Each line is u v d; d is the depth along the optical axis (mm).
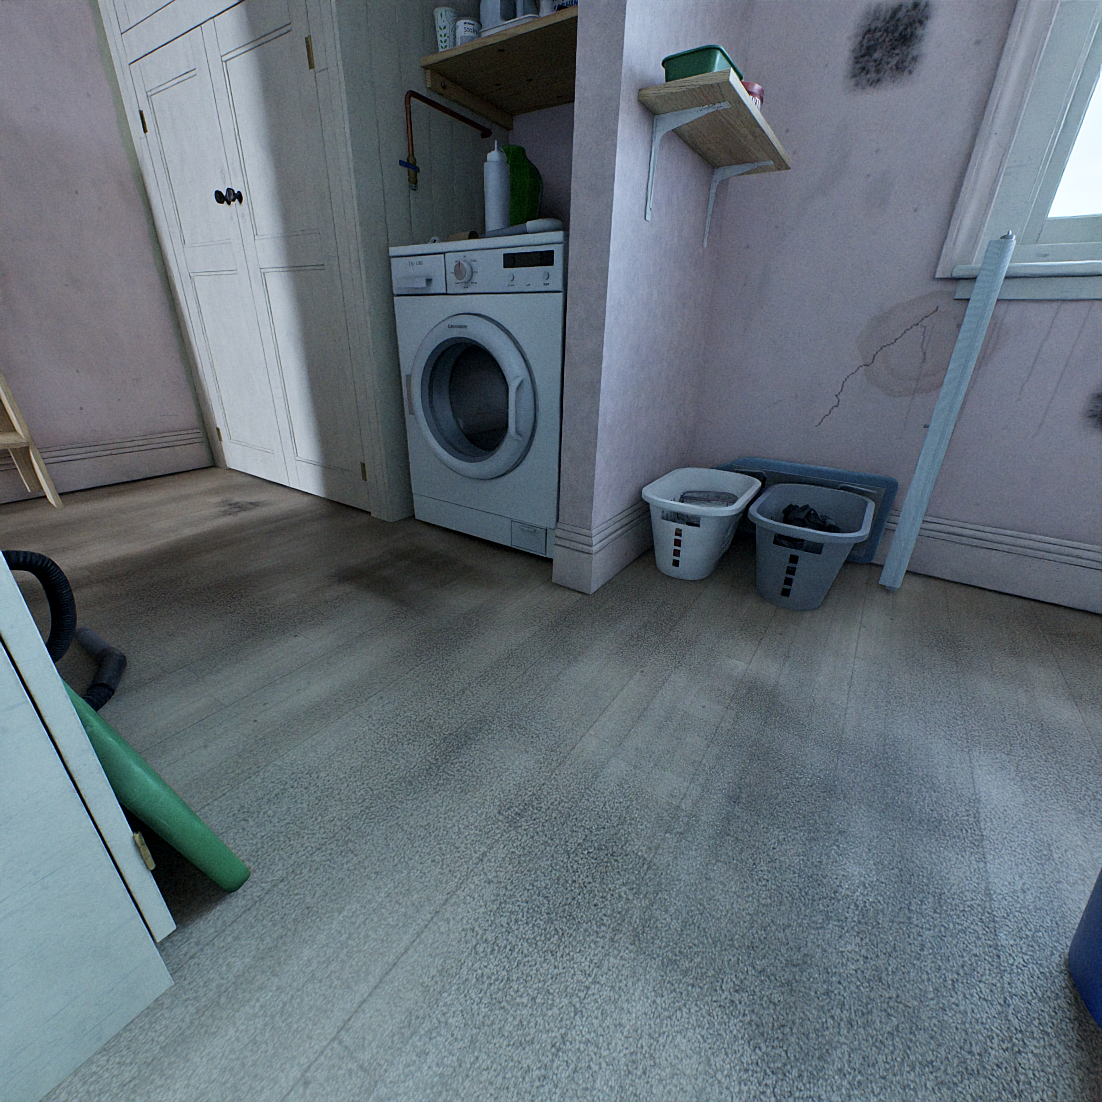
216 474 2317
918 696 1018
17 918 409
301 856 675
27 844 402
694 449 1828
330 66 1316
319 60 1329
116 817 455
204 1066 483
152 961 515
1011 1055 508
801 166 1398
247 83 1513
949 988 559
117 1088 467
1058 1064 503
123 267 1998
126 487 2101
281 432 2029
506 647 1131
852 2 1241
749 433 1706
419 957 571
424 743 864
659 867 676
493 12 1499
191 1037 502
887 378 1449
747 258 1541
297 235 1599
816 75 1320
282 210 1611
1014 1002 549
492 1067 488
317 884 642
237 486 2160
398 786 782
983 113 1183
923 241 1312
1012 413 1327
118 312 2019
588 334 1137
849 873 676
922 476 1332
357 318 1570
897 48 1224
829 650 1159
